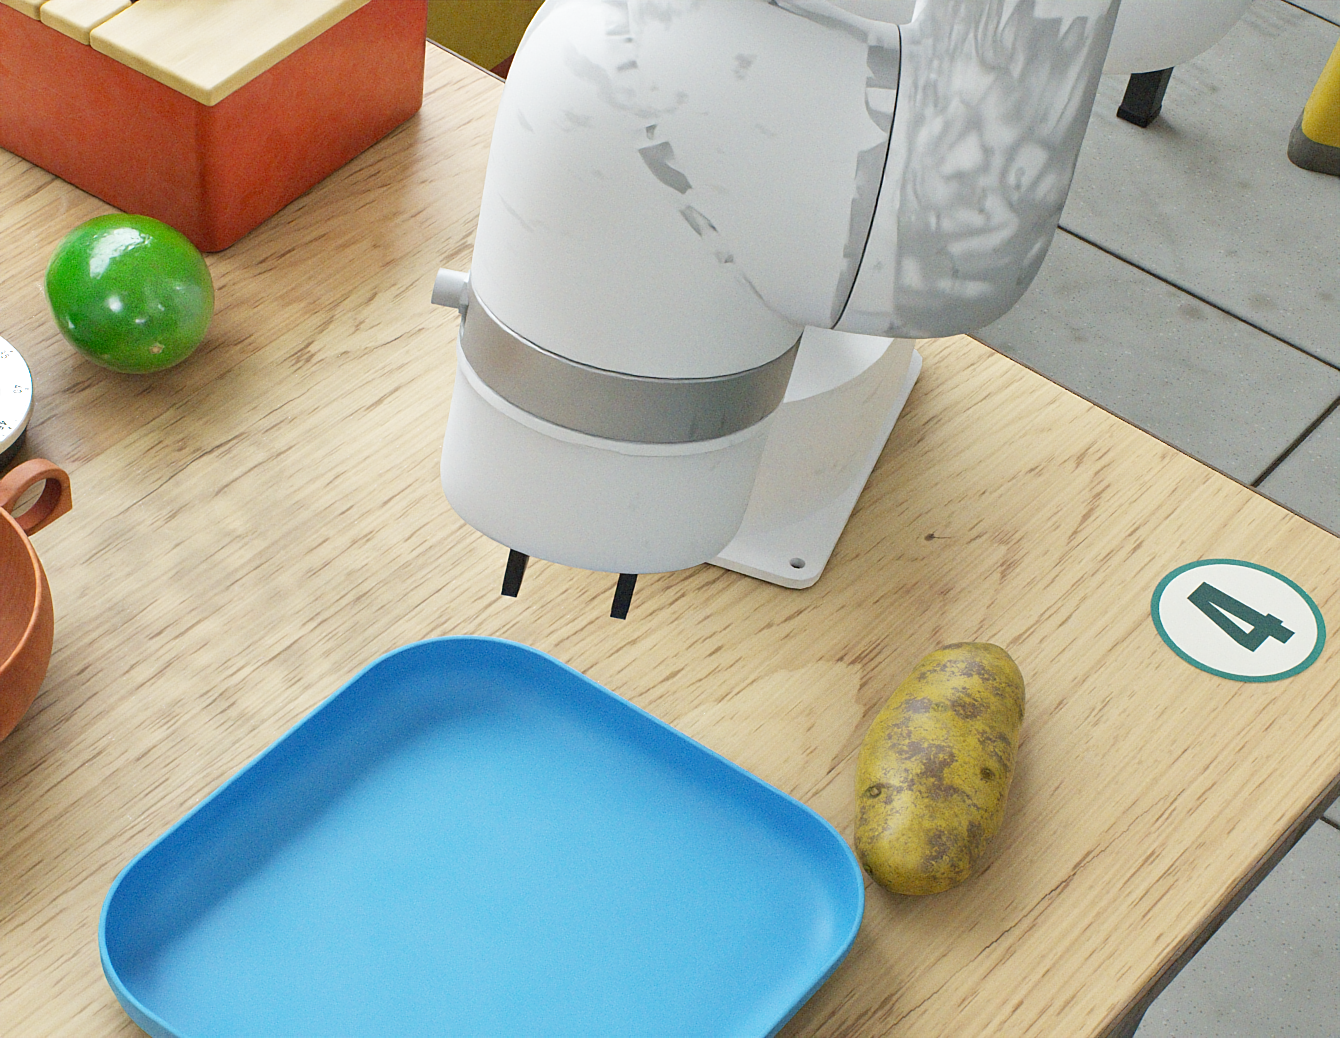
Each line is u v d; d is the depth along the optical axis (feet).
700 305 1.991
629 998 2.621
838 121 1.921
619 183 1.923
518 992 2.614
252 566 2.958
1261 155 7.292
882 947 2.700
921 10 2.027
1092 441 3.208
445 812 2.749
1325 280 6.973
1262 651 3.009
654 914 2.689
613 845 2.741
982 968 2.694
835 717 2.892
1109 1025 2.666
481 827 2.740
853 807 2.813
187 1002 2.573
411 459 3.087
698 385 2.044
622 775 2.799
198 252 3.092
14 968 2.592
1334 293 6.942
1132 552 3.093
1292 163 7.282
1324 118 7.151
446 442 2.223
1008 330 6.734
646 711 2.873
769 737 2.865
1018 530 3.100
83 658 2.852
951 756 2.731
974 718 2.764
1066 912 2.749
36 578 2.671
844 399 2.912
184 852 2.653
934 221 1.937
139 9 3.134
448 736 2.814
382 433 3.110
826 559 3.016
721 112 1.898
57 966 2.598
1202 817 2.847
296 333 3.207
